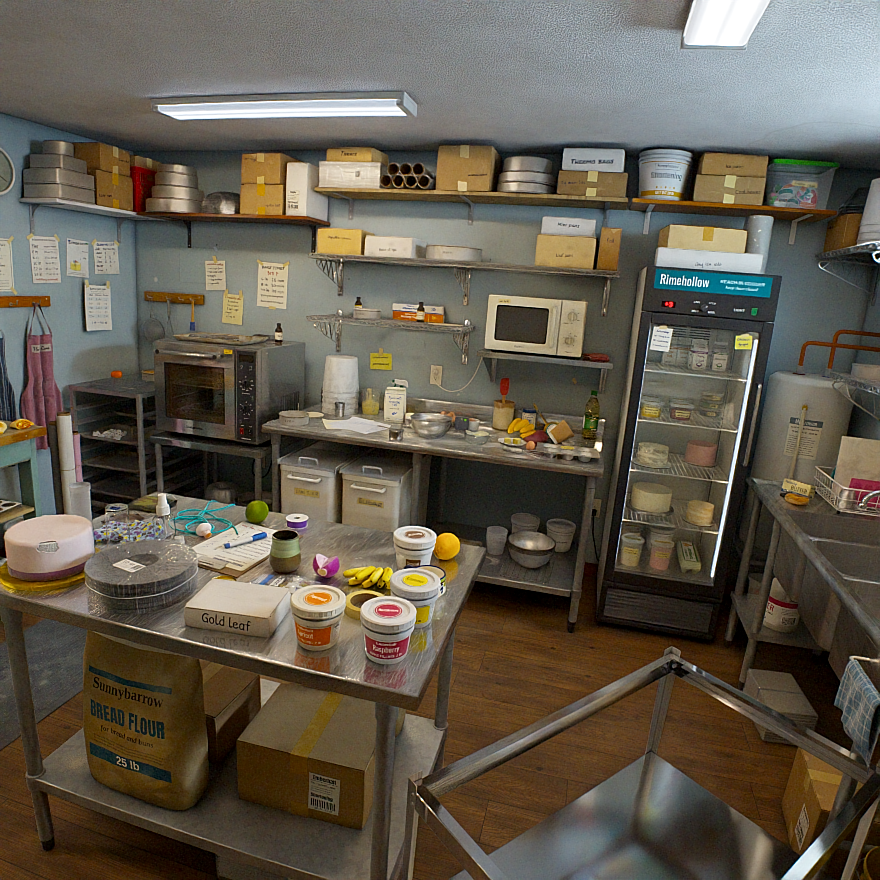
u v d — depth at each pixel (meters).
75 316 3.681
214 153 3.807
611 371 3.497
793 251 3.131
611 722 2.464
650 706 2.578
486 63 2.055
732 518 2.885
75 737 1.789
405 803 1.662
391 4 1.653
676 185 2.976
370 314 3.506
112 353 4.023
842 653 1.777
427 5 1.646
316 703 1.751
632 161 3.233
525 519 3.596
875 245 2.392
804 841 1.787
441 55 2.011
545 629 3.146
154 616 1.371
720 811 1.777
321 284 3.818
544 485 3.739
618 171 2.994
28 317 3.356
